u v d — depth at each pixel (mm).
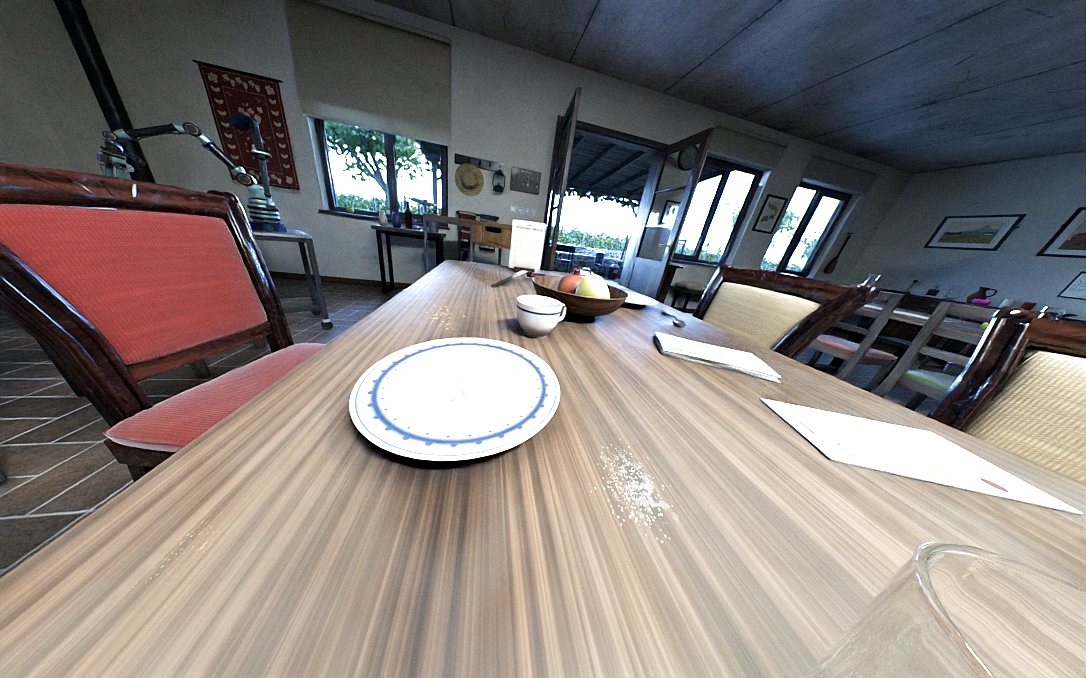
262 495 144
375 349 316
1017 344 459
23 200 405
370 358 295
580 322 540
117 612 99
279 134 2464
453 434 183
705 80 2633
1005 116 2525
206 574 112
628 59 2498
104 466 805
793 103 2791
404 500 152
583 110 2869
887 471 232
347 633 102
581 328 503
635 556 141
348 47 2317
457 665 98
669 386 330
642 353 424
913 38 1879
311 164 2614
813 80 2422
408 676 94
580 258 7315
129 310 485
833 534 169
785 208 3876
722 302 953
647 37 2210
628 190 6749
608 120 2956
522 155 2936
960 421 483
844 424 297
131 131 1224
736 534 160
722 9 1871
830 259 4464
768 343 775
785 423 286
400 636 103
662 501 175
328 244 2933
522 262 1120
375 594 113
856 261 4600
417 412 213
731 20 1945
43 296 400
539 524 150
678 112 3060
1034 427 428
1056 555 177
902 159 3651
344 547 127
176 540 121
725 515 171
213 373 1280
